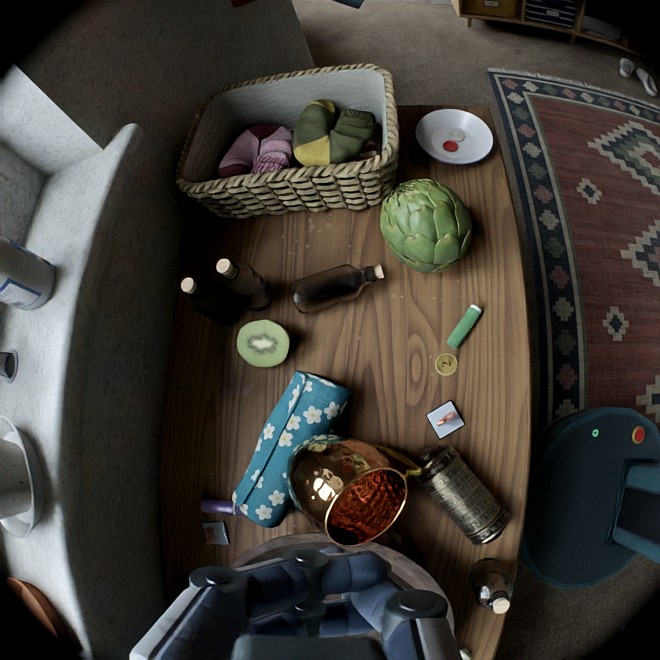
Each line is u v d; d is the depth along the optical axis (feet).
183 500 1.381
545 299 3.672
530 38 4.741
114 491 1.216
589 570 2.199
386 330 1.400
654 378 3.156
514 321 1.313
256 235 1.611
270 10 2.512
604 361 3.365
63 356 0.928
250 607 0.235
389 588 0.291
